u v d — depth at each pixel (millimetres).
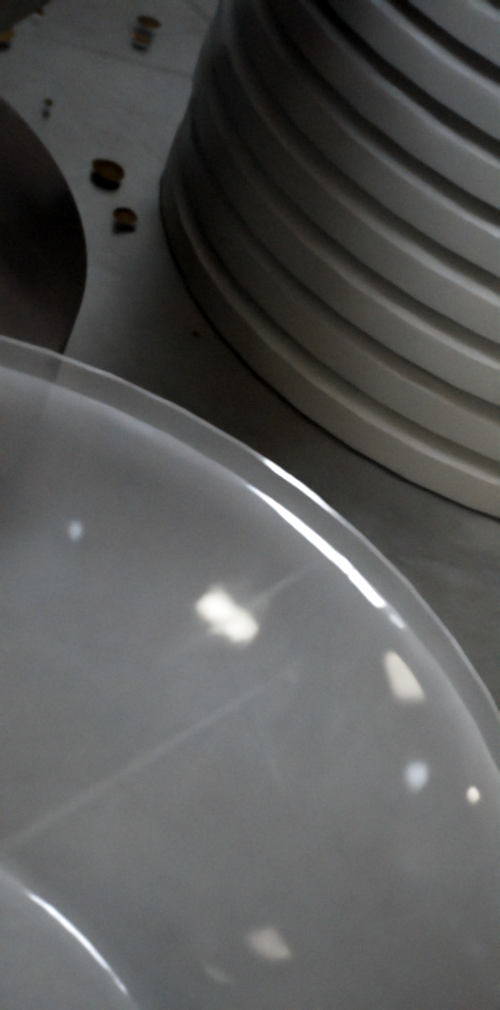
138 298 213
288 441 206
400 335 200
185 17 247
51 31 238
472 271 196
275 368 209
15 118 204
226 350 212
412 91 193
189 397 206
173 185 220
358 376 204
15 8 76
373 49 195
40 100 229
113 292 212
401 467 206
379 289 200
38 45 236
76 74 234
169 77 239
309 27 197
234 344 211
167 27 245
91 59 237
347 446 208
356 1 192
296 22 199
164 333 210
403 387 203
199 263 214
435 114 192
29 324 185
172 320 212
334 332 204
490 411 202
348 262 201
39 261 189
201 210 214
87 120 229
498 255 193
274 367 209
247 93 205
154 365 207
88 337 207
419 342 199
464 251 194
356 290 200
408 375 202
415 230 197
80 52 237
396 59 191
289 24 200
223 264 213
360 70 194
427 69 189
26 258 188
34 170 197
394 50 191
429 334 199
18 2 76
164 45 243
